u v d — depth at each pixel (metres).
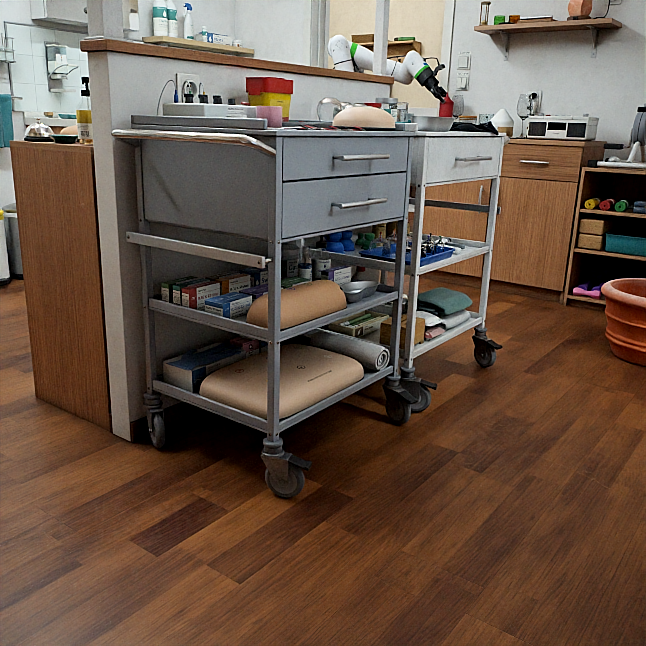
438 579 1.348
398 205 1.836
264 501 1.604
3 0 3.540
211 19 4.692
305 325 1.597
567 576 1.369
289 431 1.968
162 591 1.290
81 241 1.817
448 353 2.681
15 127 3.724
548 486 1.710
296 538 1.466
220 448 1.855
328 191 1.563
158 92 1.721
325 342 2.043
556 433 2.008
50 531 1.465
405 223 1.883
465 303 2.445
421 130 1.951
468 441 1.940
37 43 3.723
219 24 4.760
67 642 1.159
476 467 1.794
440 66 3.739
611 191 3.579
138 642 1.164
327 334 2.062
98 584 1.304
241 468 1.752
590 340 2.901
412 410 2.118
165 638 1.175
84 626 1.197
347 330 2.241
